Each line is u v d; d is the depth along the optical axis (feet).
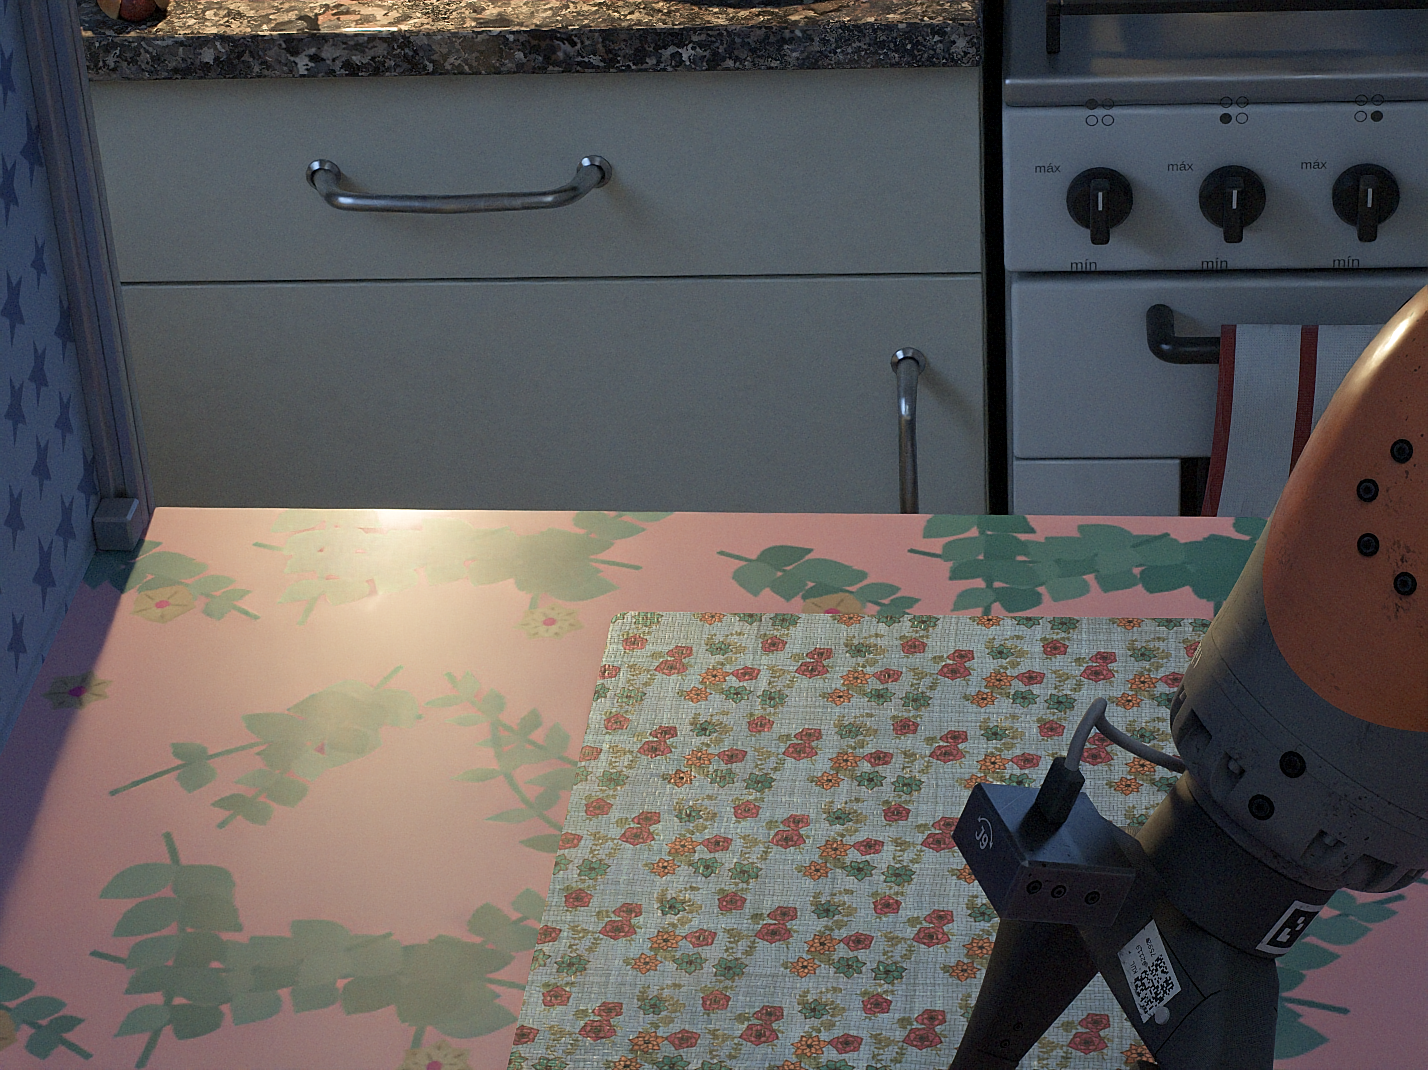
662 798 4.867
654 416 7.215
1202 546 5.343
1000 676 5.072
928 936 4.585
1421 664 3.505
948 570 5.324
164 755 5.024
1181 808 3.748
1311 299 6.887
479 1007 4.520
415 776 4.950
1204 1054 3.685
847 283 7.025
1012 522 5.428
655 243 7.009
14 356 5.090
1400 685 3.522
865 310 7.053
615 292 7.073
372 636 5.253
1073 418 7.064
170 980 4.598
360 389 7.233
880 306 7.046
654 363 7.151
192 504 7.407
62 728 5.093
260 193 7.015
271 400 7.262
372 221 7.030
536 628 5.249
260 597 5.359
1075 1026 4.420
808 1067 4.381
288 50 6.748
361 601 5.335
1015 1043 4.009
